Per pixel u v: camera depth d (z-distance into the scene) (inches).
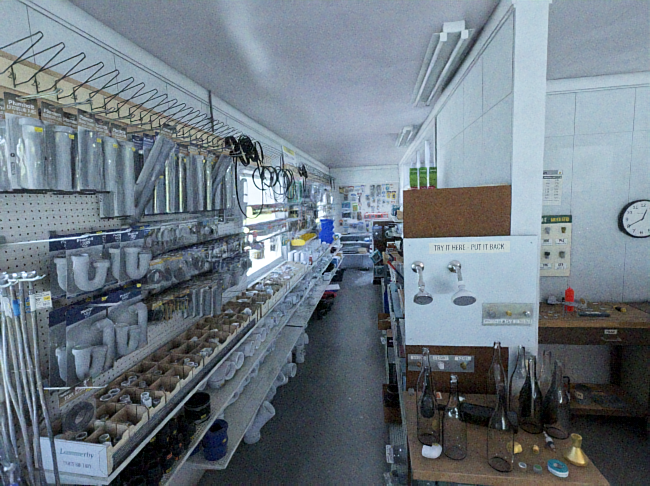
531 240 57.33
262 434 105.91
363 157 271.82
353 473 89.33
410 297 61.42
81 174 47.83
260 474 90.38
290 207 179.51
